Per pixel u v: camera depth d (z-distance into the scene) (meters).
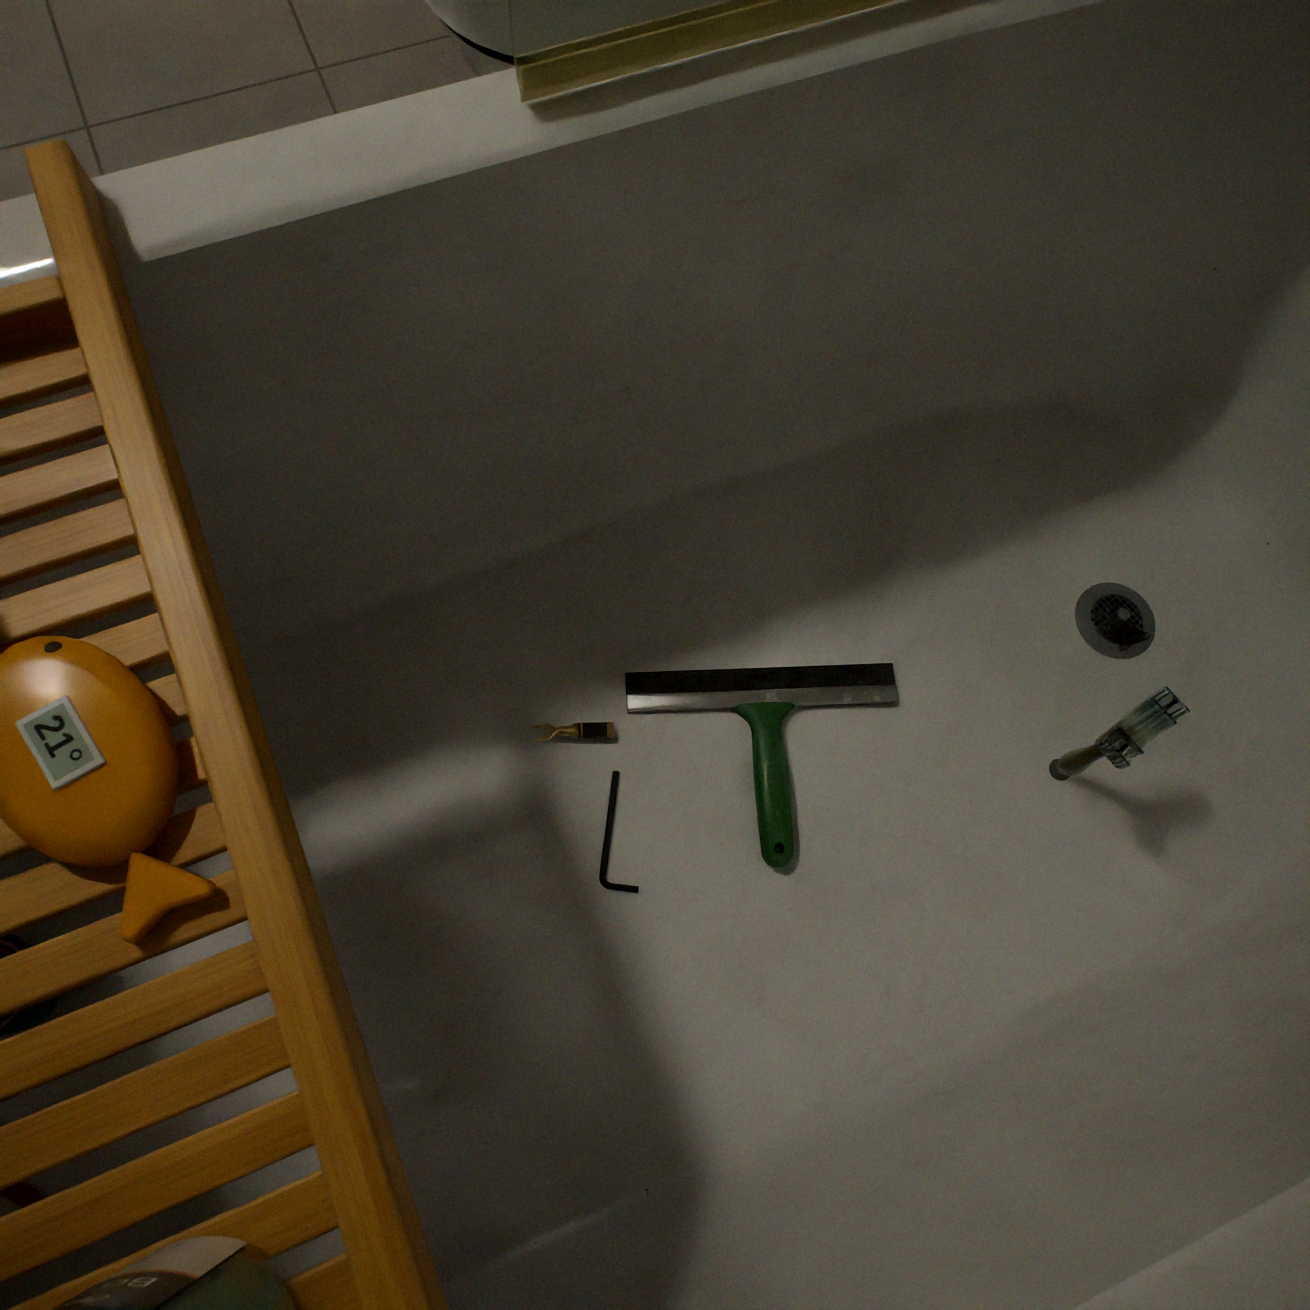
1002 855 0.887
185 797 0.861
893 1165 0.654
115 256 0.526
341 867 0.850
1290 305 0.877
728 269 0.736
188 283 0.558
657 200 0.645
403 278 0.617
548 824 0.873
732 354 0.835
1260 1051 0.577
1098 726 0.934
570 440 0.849
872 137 0.672
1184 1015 0.698
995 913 0.869
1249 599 0.970
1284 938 0.756
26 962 0.404
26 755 0.406
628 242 0.668
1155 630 0.970
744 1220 0.669
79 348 0.498
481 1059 0.807
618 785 0.888
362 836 0.860
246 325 0.600
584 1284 0.674
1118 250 0.883
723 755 0.903
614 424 0.855
